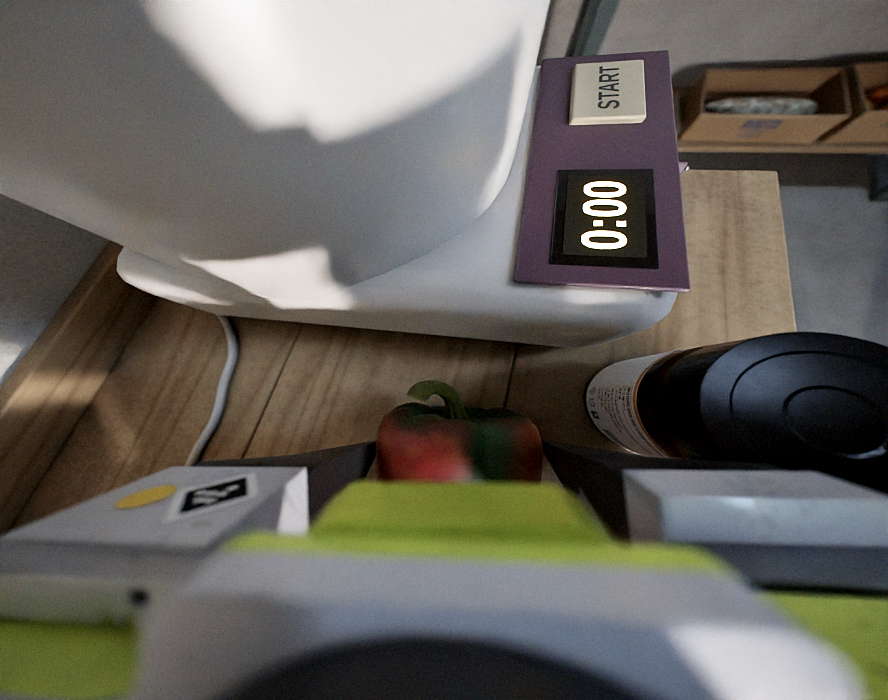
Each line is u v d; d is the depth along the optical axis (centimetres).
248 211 6.6
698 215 19.3
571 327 11.2
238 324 21.2
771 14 85.5
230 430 18.4
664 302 9.8
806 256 99.1
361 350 19.2
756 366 8.3
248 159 5.4
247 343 20.5
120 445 19.1
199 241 7.7
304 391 18.7
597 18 66.8
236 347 20.1
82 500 18.2
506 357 17.7
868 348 8.0
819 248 99.4
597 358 17.0
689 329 16.8
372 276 11.2
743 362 8.3
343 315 14.0
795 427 7.7
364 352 19.1
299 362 19.5
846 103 81.1
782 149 89.9
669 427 9.3
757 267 17.5
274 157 5.5
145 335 22.0
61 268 19.0
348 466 9.2
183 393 19.8
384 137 5.9
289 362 19.6
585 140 11.7
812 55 92.9
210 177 5.6
